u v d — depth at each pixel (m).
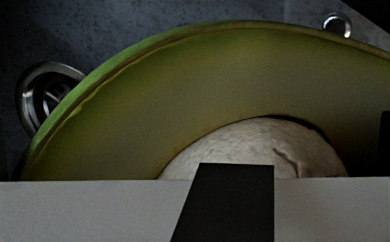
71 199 0.060
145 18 0.533
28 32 0.596
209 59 0.120
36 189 0.062
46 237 0.053
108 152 0.118
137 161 0.120
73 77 0.599
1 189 0.063
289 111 0.128
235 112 0.124
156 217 0.056
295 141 0.118
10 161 0.685
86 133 0.116
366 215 0.056
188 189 0.062
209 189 0.059
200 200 0.056
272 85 0.125
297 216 0.056
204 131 0.123
